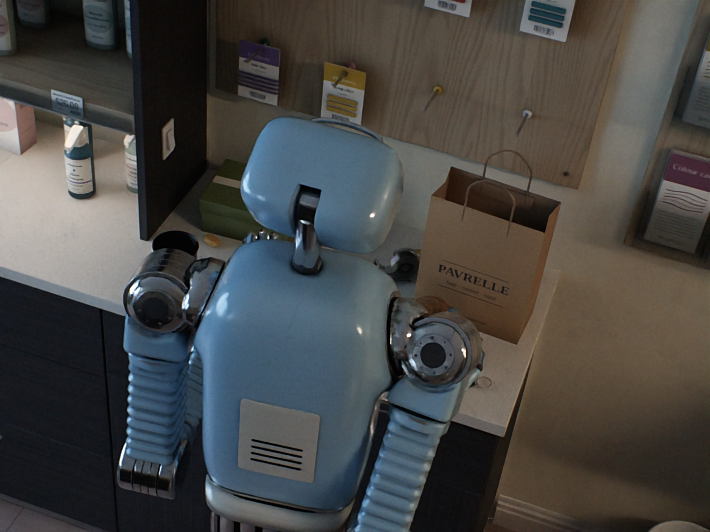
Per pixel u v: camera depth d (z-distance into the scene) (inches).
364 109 91.36
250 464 62.96
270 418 60.37
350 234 54.99
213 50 93.27
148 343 61.47
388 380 59.75
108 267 89.85
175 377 62.95
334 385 58.29
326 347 57.05
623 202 89.79
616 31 80.65
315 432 60.46
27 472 105.84
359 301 57.62
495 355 87.24
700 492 106.32
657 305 94.82
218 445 62.82
